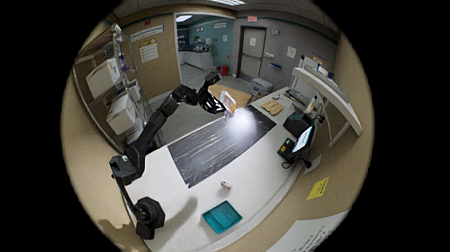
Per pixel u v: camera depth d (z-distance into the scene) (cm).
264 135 72.8
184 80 349.7
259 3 89.5
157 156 59.4
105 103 58.0
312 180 23.8
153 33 133.4
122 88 88.0
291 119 71.7
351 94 14.4
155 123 26.1
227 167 57.1
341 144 16.4
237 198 44.6
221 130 75.6
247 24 194.1
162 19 116.8
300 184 31.0
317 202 11.8
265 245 11.0
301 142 48.2
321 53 91.8
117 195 32.0
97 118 41.3
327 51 74.0
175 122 204.4
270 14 120.5
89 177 14.9
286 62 185.6
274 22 133.0
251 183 50.0
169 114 26.7
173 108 27.3
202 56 378.1
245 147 66.1
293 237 7.2
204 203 42.6
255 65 284.0
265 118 85.4
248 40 244.8
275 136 72.3
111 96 74.8
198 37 400.1
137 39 118.5
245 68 323.6
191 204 41.7
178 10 116.2
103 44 20.0
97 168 25.9
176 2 88.1
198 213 38.5
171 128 193.3
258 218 30.7
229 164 58.4
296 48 140.0
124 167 18.8
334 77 59.3
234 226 33.5
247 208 40.3
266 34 177.2
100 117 46.4
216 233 30.7
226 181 51.4
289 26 111.8
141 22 90.3
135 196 38.2
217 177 52.9
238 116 86.0
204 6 134.0
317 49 94.8
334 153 19.0
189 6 118.4
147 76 200.6
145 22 95.9
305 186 25.5
